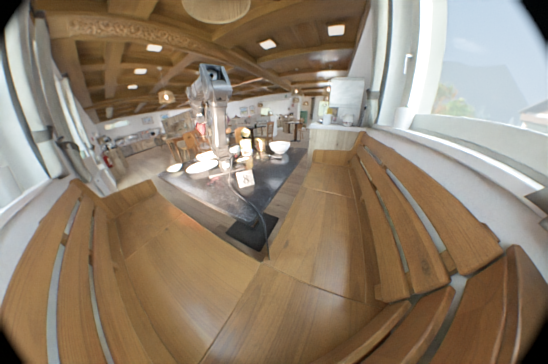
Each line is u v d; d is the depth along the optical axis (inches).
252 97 314.54
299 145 156.98
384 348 3.61
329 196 31.12
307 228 22.70
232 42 62.96
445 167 8.05
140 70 75.39
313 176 41.45
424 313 3.81
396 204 13.92
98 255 10.29
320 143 52.55
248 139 31.39
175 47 51.67
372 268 14.50
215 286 14.06
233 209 13.30
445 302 3.15
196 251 18.74
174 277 14.42
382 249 13.38
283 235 21.66
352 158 45.51
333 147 50.67
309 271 15.71
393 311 6.49
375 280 12.94
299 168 90.74
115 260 14.44
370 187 23.68
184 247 19.25
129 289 11.16
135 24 23.09
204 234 22.05
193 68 103.44
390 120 27.54
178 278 14.39
